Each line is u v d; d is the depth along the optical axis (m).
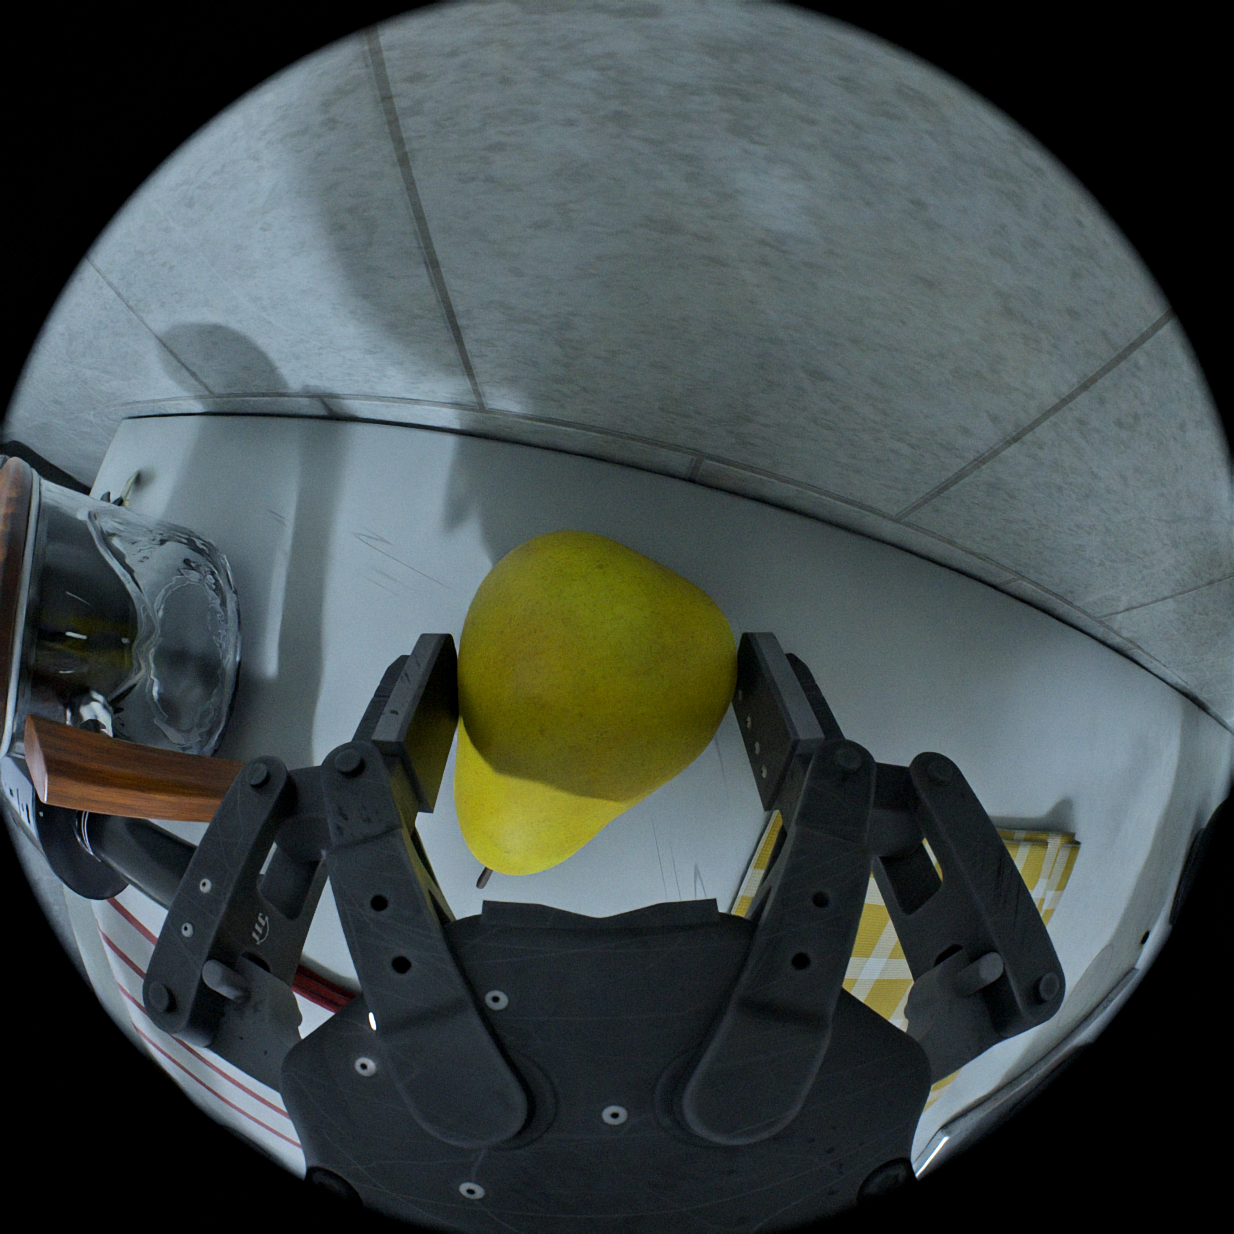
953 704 0.152
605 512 0.159
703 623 0.093
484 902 0.054
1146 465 0.058
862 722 0.150
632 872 0.139
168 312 0.085
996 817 0.144
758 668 0.099
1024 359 0.061
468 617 0.103
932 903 0.056
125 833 0.084
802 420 0.117
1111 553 0.100
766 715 0.093
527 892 0.136
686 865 0.139
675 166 0.053
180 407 0.162
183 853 0.091
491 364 0.124
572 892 0.137
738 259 0.071
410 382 0.138
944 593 0.160
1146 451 0.054
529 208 0.067
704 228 0.066
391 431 0.162
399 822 0.061
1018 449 0.088
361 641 0.148
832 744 0.076
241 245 0.066
